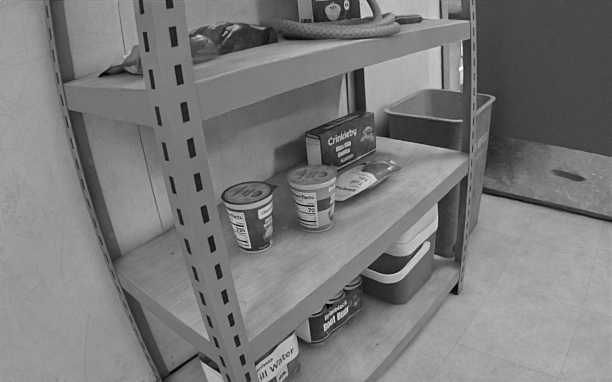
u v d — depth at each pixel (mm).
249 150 1013
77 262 716
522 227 1572
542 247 1433
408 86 1546
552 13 1379
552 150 1584
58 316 692
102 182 735
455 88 2993
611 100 1352
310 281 681
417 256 1055
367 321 1070
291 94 1084
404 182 985
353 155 1100
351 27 668
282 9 995
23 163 603
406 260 1051
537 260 1368
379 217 849
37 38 575
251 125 1002
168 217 869
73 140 638
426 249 1085
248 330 584
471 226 1556
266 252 768
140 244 825
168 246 807
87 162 696
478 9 1563
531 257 1389
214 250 482
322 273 698
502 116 1677
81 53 647
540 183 1667
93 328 759
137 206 805
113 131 733
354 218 855
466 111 1080
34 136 611
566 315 1099
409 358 1058
